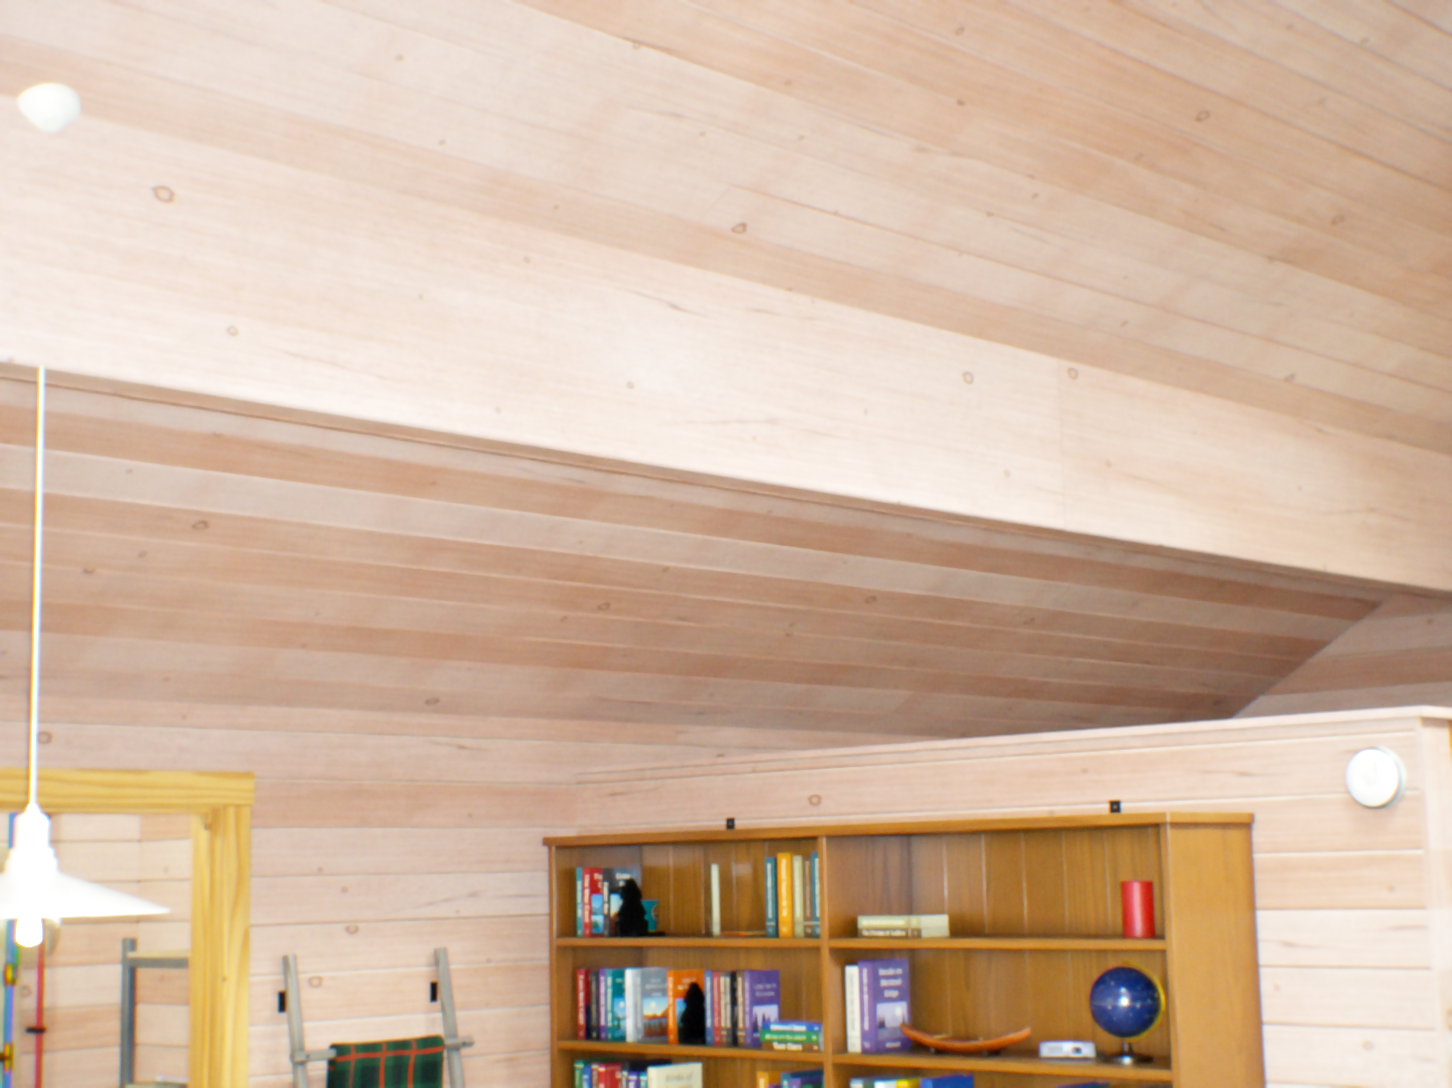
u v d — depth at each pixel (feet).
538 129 14.185
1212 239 18.508
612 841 19.109
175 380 12.852
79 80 12.405
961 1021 17.780
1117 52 15.890
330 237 13.755
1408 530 23.229
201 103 12.895
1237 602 25.180
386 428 14.141
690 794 20.095
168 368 12.828
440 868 19.887
